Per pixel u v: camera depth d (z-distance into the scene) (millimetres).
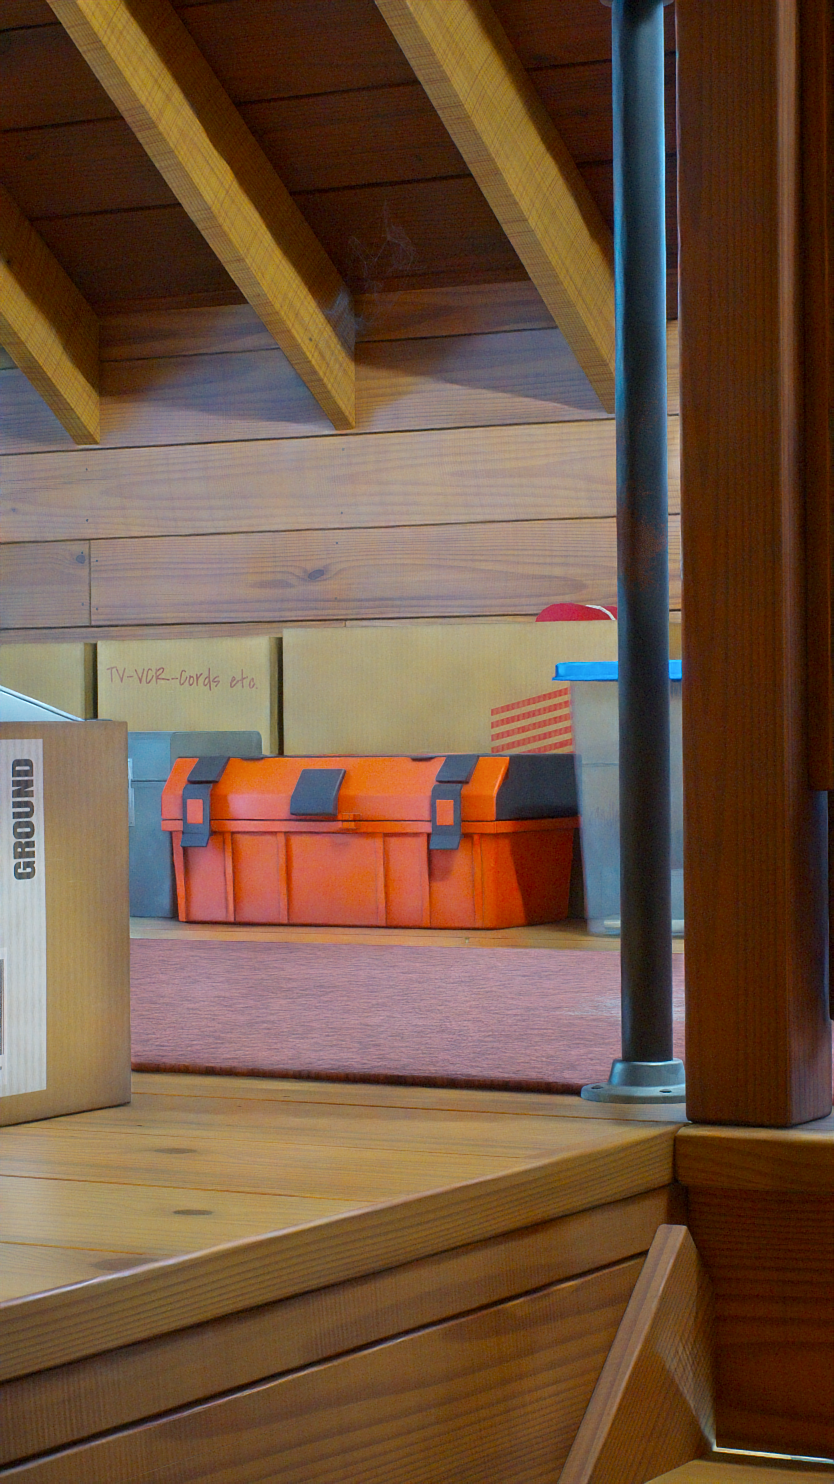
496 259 4872
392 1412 1700
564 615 4337
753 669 1986
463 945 3647
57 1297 1441
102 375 5262
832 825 2016
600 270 4714
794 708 1986
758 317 1982
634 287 2136
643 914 2138
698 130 2000
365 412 5028
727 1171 1973
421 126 4674
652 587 2137
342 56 4597
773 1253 1983
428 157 4725
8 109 4897
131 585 5239
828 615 1994
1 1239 1580
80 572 5286
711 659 1999
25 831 2044
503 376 4913
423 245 4892
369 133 4717
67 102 4846
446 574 4963
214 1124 2032
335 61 4610
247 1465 1579
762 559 1982
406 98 4634
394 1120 2043
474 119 4386
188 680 4580
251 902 4044
